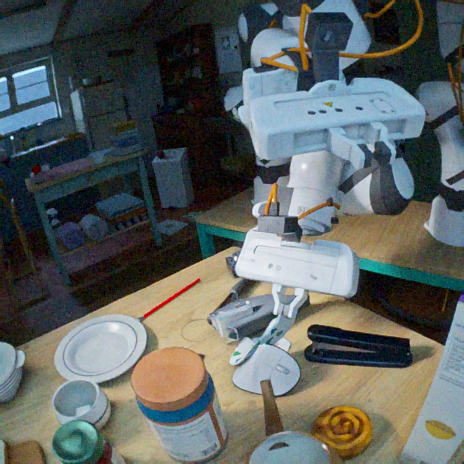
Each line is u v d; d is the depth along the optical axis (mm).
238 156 3859
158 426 345
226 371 550
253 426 443
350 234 867
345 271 475
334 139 312
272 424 386
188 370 368
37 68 3510
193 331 654
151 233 3016
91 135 3583
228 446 415
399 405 428
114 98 3672
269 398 386
